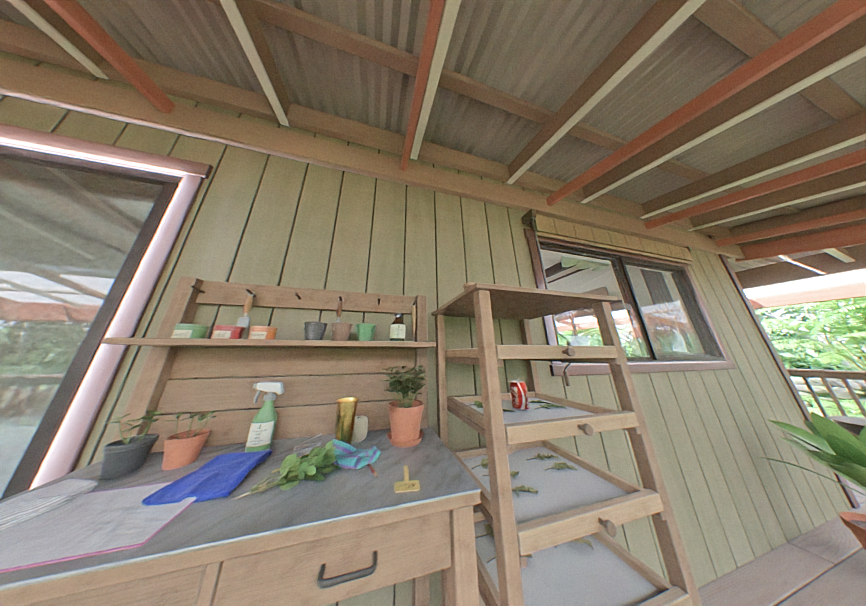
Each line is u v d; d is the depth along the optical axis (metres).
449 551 0.426
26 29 0.889
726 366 1.568
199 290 0.760
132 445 0.517
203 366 0.718
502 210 1.439
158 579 0.317
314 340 0.691
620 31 0.850
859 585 0.994
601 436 1.102
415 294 1.054
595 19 0.823
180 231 0.843
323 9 0.824
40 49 0.879
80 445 0.595
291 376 0.782
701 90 1.049
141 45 0.975
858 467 0.998
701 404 1.390
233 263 0.871
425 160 1.367
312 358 0.817
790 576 1.035
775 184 1.250
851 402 4.186
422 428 0.817
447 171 1.349
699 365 1.482
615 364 0.699
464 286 0.908
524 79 1.035
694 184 1.623
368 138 1.245
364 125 1.270
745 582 1.008
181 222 0.846
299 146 1.090
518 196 1.474
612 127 1.264
